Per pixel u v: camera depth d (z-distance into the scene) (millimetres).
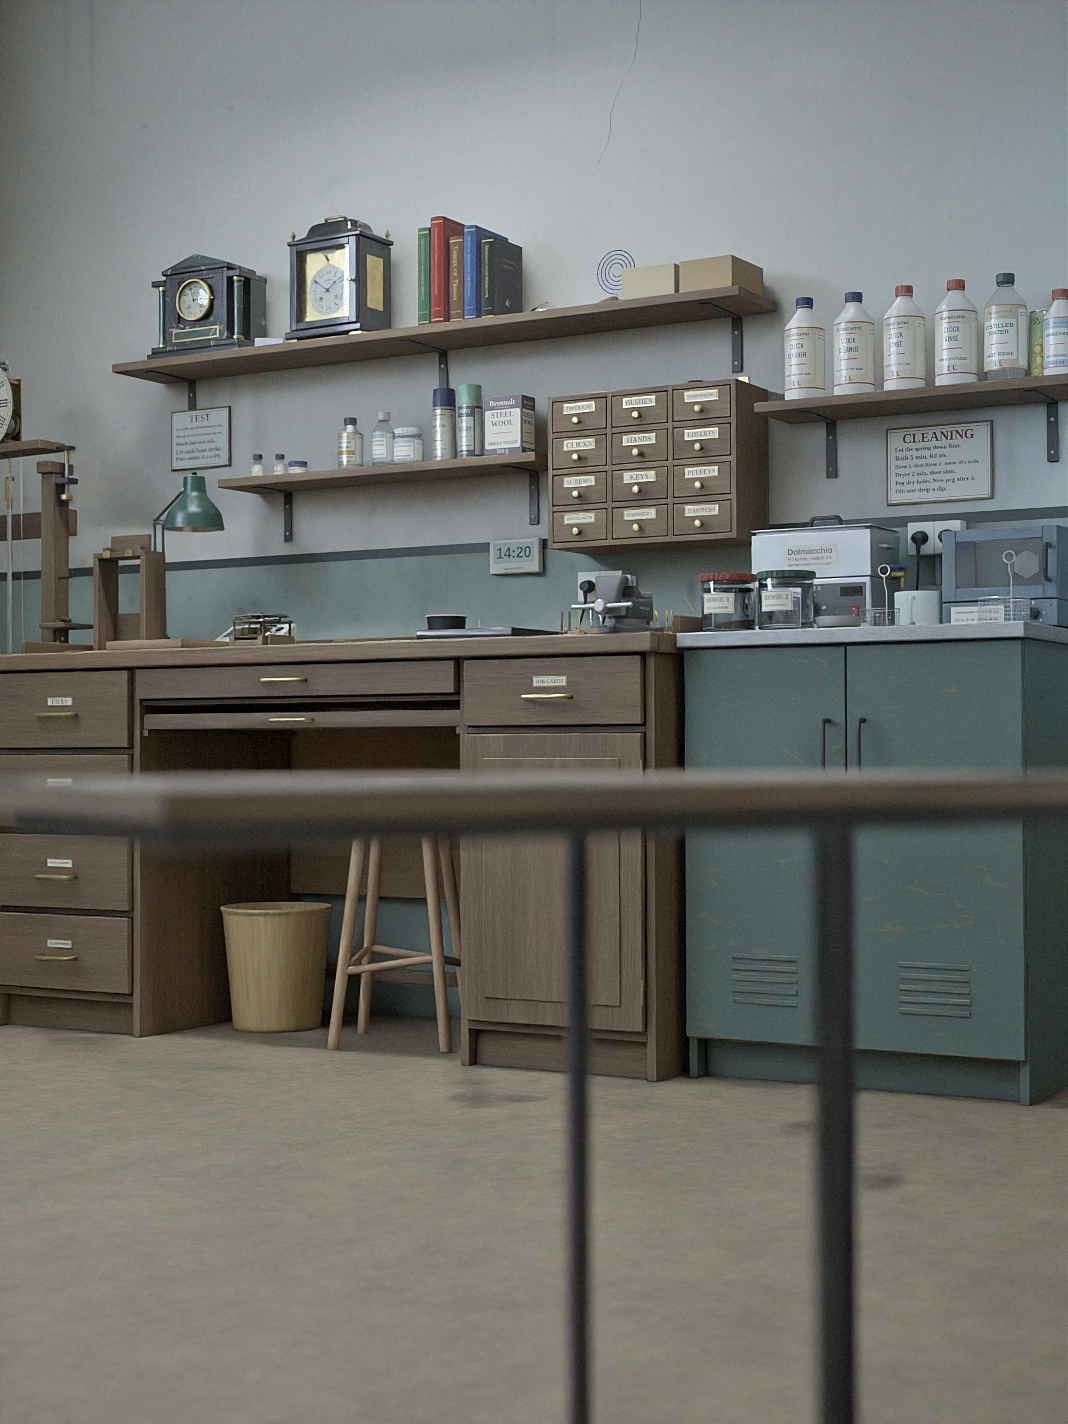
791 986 4069
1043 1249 2750
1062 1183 3166
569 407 4774
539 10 5041
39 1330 2385
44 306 5842
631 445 4693
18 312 5891
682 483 4627
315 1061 4434
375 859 4809
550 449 4799
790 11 4708
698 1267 2662
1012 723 3854
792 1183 3173
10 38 5923
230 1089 4073
